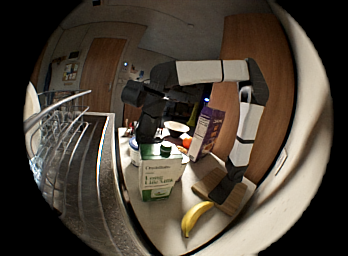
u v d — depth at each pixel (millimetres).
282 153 235
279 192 79
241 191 295
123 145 476
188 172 416
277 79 303
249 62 167
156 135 272
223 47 589
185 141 605
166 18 1070
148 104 231
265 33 246
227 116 605
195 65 202
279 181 121
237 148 263
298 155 80
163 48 2672
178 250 65
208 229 146
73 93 1072
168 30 1536
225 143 605
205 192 296
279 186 100
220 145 636
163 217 184
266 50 307
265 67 354
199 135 468
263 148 388
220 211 218
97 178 103
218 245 58
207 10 677
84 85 1211
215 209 229
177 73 204
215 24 998
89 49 934
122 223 55
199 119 467
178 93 4302
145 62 3083
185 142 603
